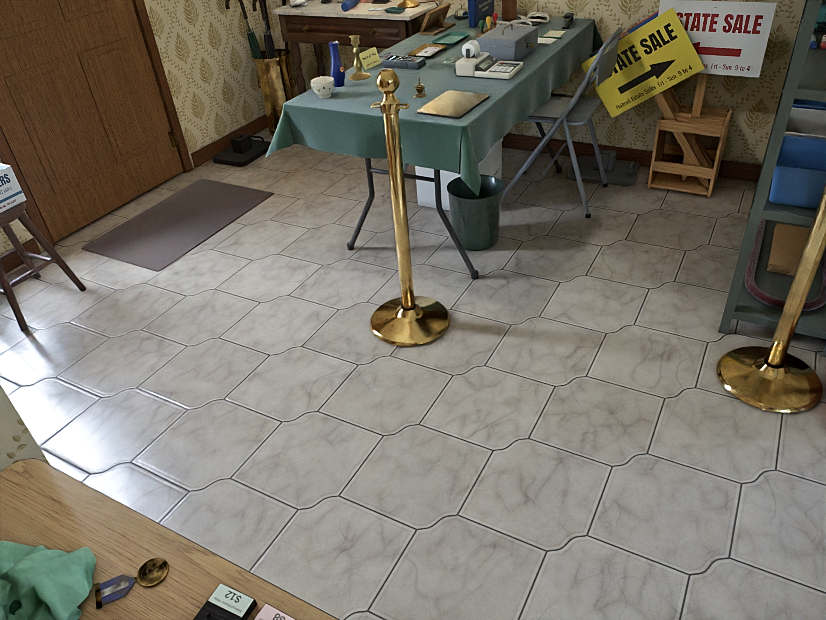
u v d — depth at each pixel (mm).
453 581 1605
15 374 2396
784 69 2895
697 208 3040
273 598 816
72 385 2322
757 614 1483
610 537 1672
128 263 3006
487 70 2493
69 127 3121
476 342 2355
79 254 3111
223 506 1841
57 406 2236
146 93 3466
